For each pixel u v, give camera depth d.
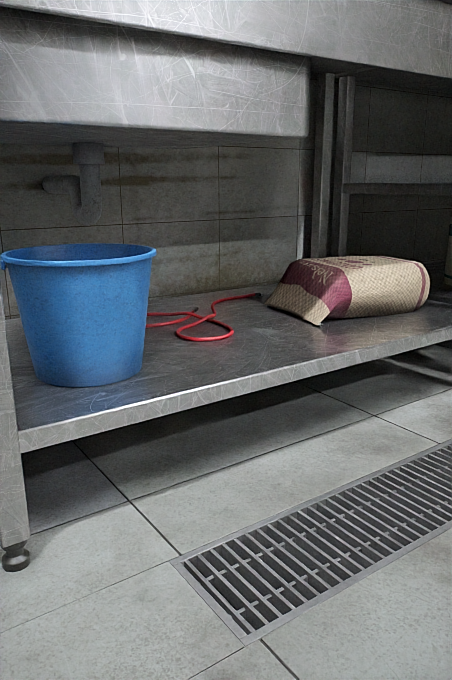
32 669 0.599
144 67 0.746
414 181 2.035
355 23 0.872
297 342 1.096
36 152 1.265
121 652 0.621
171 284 1.547
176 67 0.772
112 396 0.824
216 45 0.799
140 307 0.877
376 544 0.811
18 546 0.743
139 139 0.976
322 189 1.702
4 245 1.272
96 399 0.813
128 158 1.393
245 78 0.839
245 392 0.913
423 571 0.748
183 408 0.848
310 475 0.992
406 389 1.398
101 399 0.813
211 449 1.089
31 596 0.705
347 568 0.777
